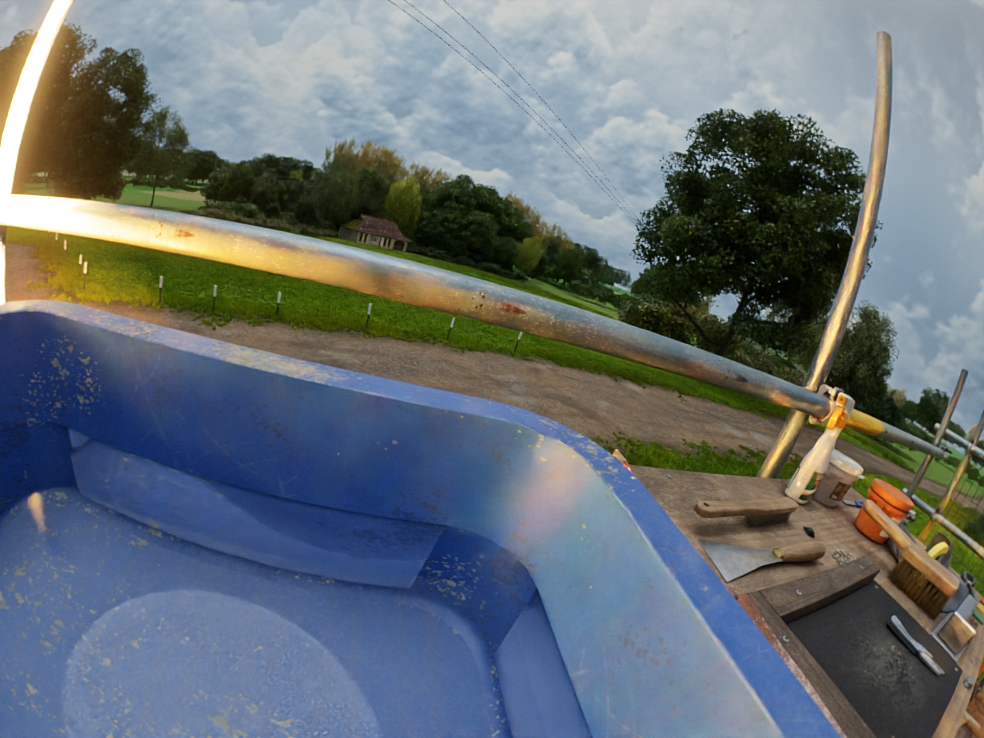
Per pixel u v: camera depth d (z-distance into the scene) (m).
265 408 0.177
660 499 0.484
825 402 0.660
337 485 0.194
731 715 0.074
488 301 0.433
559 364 15.561
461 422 0.207
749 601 0.251
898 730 0.115
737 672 0.082
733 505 0.437
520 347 16.090
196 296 9.431
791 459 12.922
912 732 0.105
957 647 0.189
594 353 20.292
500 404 0.231
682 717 0.086
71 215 0.257
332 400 0.187
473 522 0.217
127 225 0.294
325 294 14.643
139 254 11.934
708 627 0.100
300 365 0.192
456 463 0.210
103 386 0.144
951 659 0.173
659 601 0.122
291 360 0.194
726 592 0.118
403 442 0.200
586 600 0.154
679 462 9.483
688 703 0.088
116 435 0.150
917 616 0.284
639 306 35.312
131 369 0.150
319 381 0.184
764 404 25.027
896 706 0.143
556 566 0.183
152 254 12.598
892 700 0.151
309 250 0.371
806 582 0.308
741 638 0.095
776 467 0.774
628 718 0.102
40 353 0.121
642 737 0.092
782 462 0.769
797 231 17.721
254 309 10.303
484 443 0.213
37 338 0.118
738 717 0.072
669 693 0.096
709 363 0.538
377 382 0.205
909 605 0.310
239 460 0.176
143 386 0.154
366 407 0.192
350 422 0.191
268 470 0.182
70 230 0.267
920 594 0.336
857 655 0.219
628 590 0.137
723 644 0.092
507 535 0.211
